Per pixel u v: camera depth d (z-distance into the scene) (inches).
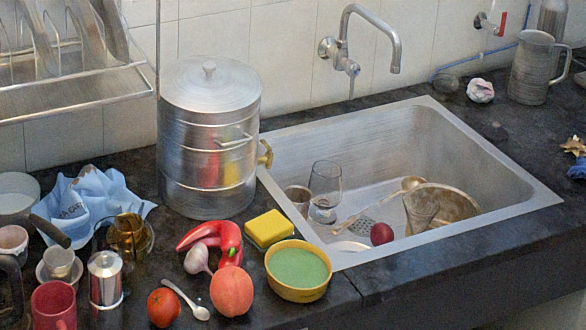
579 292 73.13
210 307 58.90
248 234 65.30
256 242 64.48
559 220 67.47
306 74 81.99
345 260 63.19
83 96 63.56
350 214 81.07
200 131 64.46
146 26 73.20
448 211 79.30
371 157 84.03
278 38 79.13
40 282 58.87
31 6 57.69
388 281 61.18
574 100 84.91
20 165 73.38
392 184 85.48
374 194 83.96
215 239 64.35
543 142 77.89
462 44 88.62
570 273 70.70
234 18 76.42
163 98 65.69
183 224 67.26
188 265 60.95
